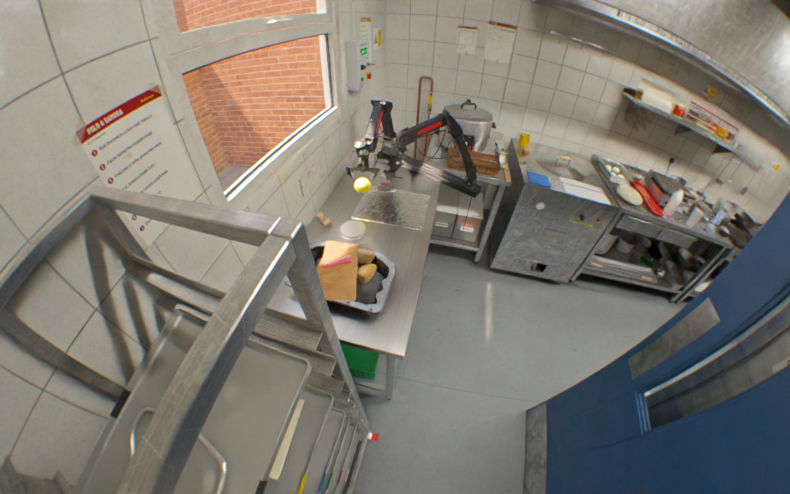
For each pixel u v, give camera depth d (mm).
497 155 1785
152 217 275
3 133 143
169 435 110
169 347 422
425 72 1909
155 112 424
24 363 200
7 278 166
